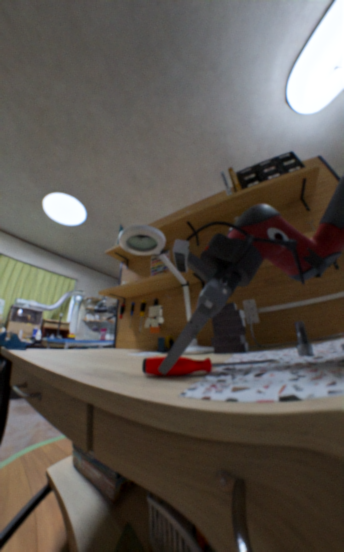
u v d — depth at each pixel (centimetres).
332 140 110.1
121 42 65.3
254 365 24.4
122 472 12.9
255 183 66.0
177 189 181.1
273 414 8.5
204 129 121.1
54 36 63.3
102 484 38.2
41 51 66.5
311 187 59.4
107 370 26.8
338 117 93.1
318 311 49.7
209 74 81.6
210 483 9.1
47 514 45.7
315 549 6.5
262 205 28.7
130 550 28.5
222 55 70.5
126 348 90.4
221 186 177.6
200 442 11.1
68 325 255.3
